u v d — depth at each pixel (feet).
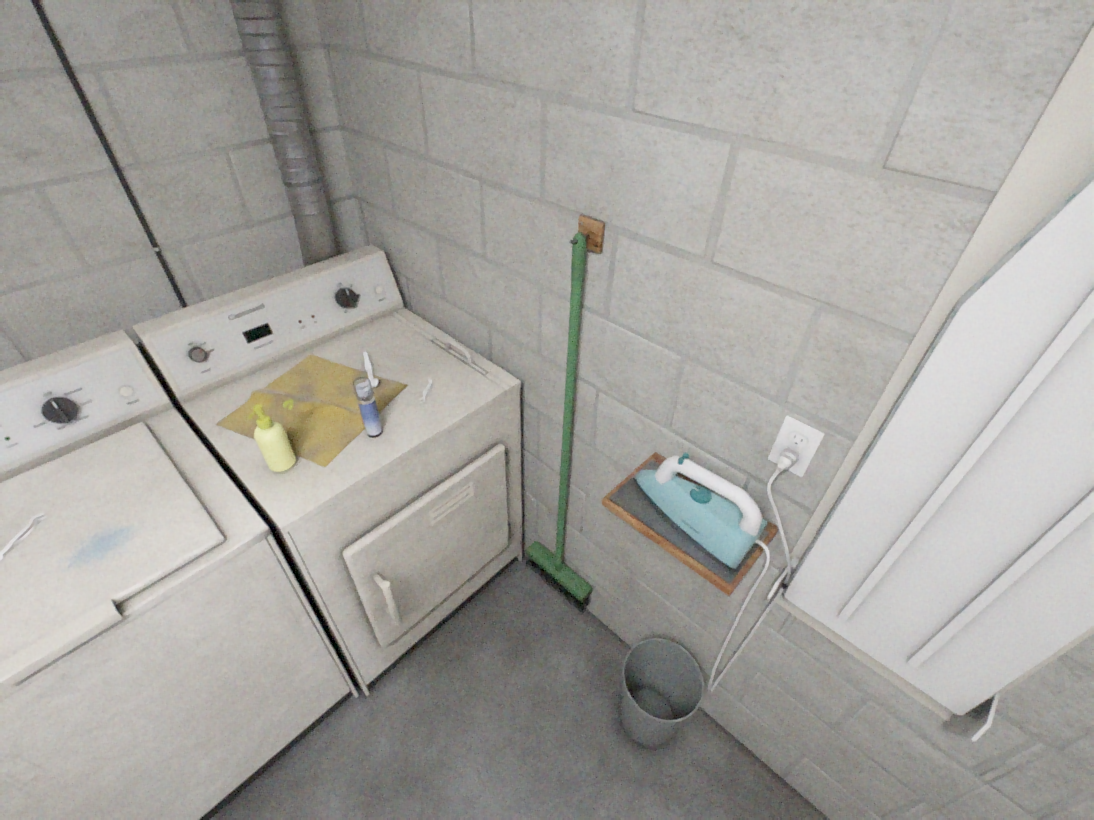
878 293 2.480
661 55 2.661
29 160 3.694
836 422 2.936
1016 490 2.231
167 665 3.468
